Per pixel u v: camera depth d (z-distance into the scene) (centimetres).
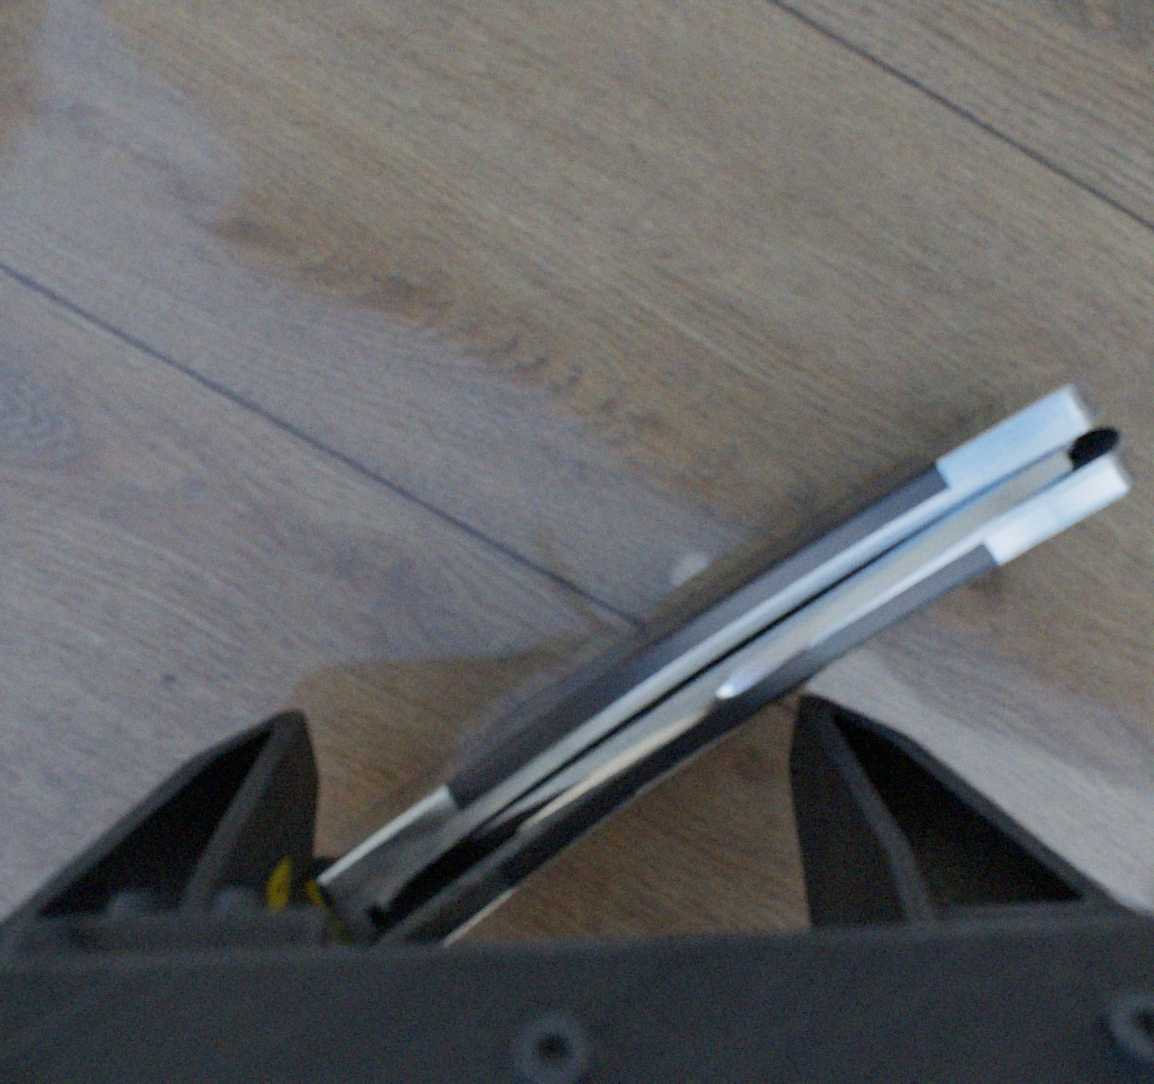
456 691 15.7
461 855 12.9
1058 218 16.1
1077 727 16.2
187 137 15.4
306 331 15.5
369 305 15.6
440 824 13.1
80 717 15.4
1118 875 16.3
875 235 16.0
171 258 15.4
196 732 15.5
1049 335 16.2
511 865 13.3
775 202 15.9
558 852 13.5
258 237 15.5
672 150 15.8
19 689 15.3
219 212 15.5
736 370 15.9
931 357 16.1
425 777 14.7
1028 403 13.7
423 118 15.6
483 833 12.9
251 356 15.5
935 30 16.0
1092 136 16.2
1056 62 16.1
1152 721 16.3
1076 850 16.2
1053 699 16.2
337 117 15.5
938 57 16.0
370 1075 6.6
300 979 7.1
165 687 15.5
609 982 7.1
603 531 15.8
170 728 15.5
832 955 7.2
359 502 15.6
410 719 15.7
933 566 14.0
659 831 15.9
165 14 15.4
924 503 13.9
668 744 13.9
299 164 15.5
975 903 12.8
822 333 16.0
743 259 15.9
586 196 15.7
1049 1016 6.9
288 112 15.5
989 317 16.1
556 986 7.1
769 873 16.0
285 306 15.5
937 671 16.1
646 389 15.8
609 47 15.8
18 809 15.4
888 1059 6.7
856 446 16.0
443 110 15.6
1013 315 16.1
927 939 7.3
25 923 7.8
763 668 12.8
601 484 15.8
